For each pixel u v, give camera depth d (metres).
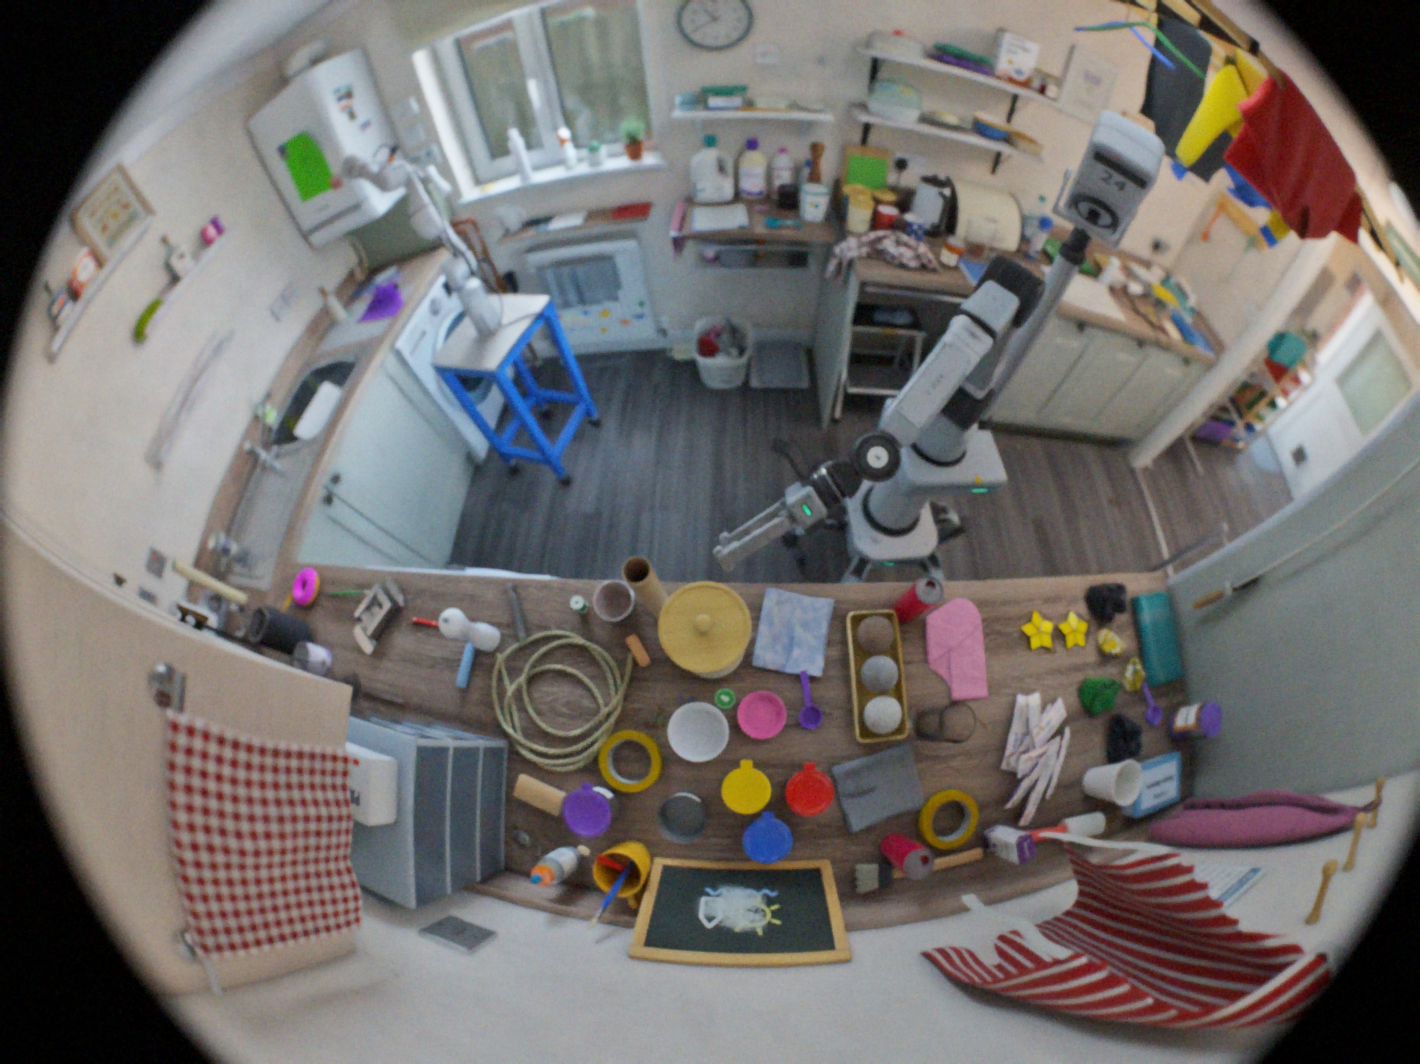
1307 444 1.672
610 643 0.802
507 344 1.333
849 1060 0.202
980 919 0.458
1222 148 0.271
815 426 2.118
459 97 1.039
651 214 1.630
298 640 0.726
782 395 2.204
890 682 0.702
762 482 1.991
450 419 1.761
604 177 1.444
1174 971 0.128
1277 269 0.680
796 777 0.635
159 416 0.581
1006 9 0.605
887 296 2.001
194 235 0.493
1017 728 0.692
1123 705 0.697
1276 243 0.415
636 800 0.681
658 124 1.243
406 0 0.461
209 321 0.721
